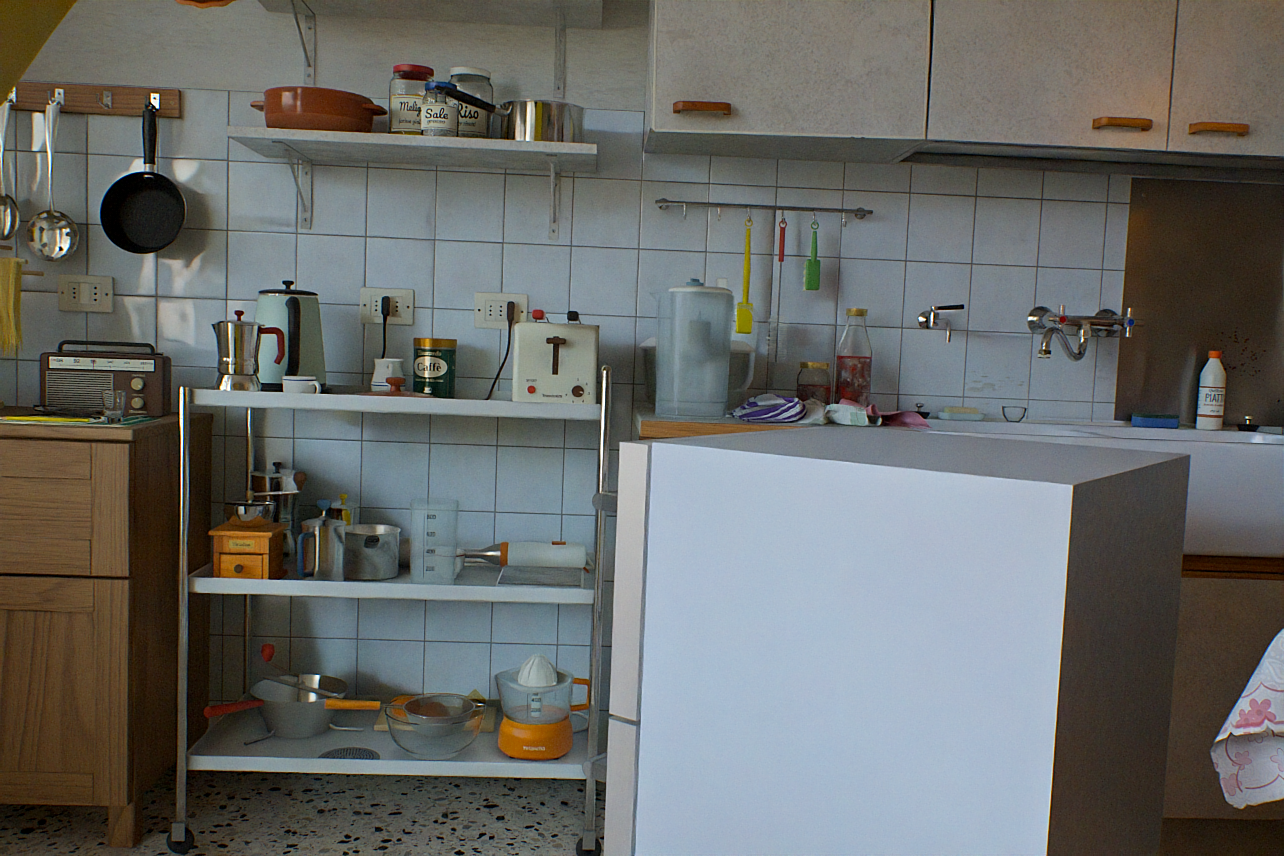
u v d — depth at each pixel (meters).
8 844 2.201
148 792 2.471
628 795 1.589
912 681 1.339
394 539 2.342
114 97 2.492
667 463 1.528
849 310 2.534
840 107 2.258
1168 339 2.650
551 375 2.262
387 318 2.562
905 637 1.342
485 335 2.584
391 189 2.549
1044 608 1.246
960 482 1.295
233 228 2.541
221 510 2.591
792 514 1.422
